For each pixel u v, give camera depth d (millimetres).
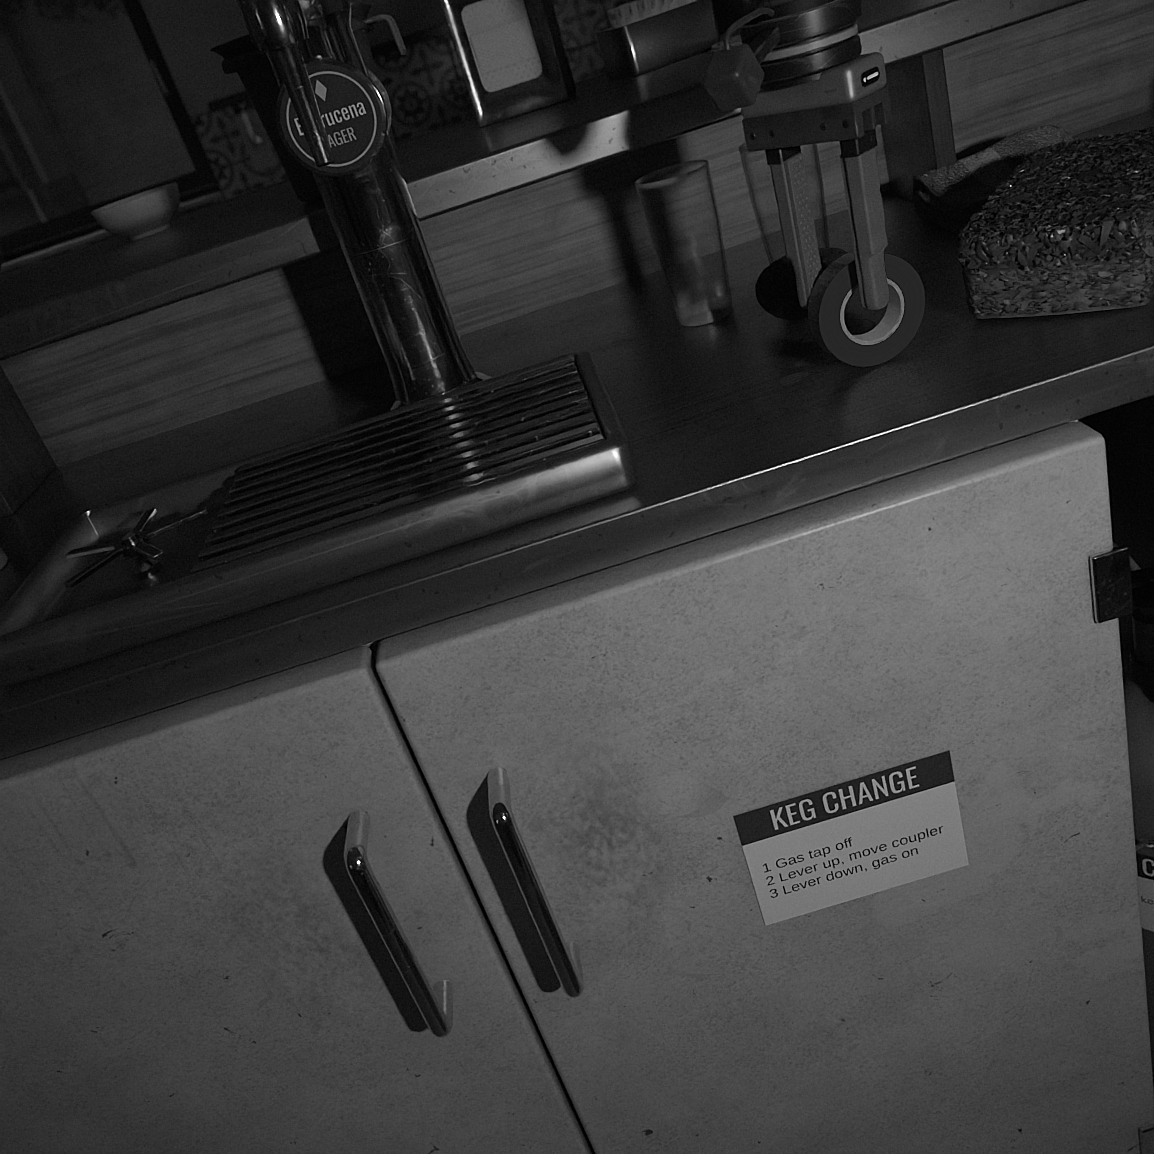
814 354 776
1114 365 628
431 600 650
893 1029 825
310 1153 819
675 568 638
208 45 3912
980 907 778
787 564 641
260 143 4045
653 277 1107
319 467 788
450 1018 730
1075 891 781
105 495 1000
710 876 740
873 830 736
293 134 782
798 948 778
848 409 674
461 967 753
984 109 1091
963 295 792
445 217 1084
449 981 758
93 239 4123
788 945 776
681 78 965
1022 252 684
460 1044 785
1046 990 823
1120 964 819
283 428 1021
